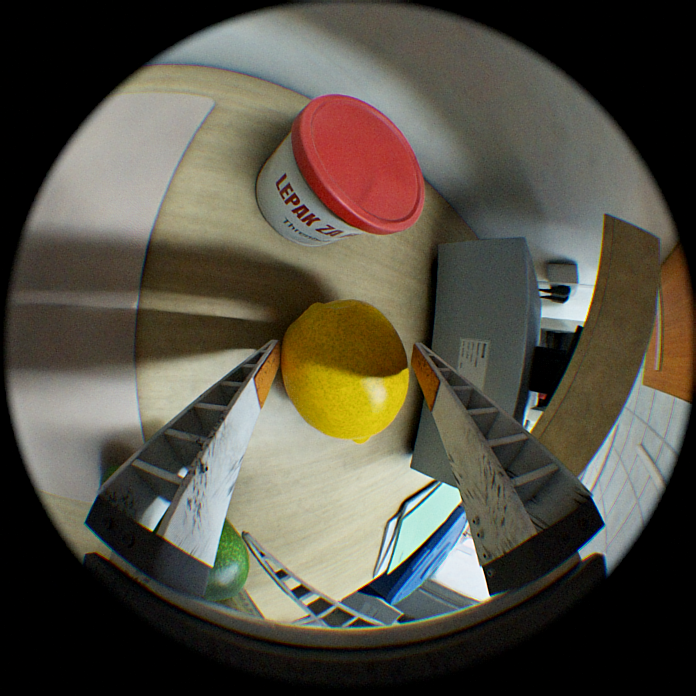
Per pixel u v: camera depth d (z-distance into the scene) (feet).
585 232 0.697
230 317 0.422
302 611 0.621
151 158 0.222
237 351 0.439
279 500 0.528
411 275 0.792
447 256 0.798
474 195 0.855
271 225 0.439
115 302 0.251
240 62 0.210
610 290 0.350
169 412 0.347
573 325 1.893
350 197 0.302
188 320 0.365
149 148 0.207
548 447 0.484
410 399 0.872
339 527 0.703
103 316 0.236
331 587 0.737
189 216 0.329
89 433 0.207
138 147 0.187
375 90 0.382
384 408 0.391
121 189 0.202
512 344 0.618
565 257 1.077
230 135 0.327
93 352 0.225
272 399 0.501
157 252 0.302
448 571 5.141
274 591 0.513
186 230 0.332
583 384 0.425
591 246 0.777
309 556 0.618
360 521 0.782
